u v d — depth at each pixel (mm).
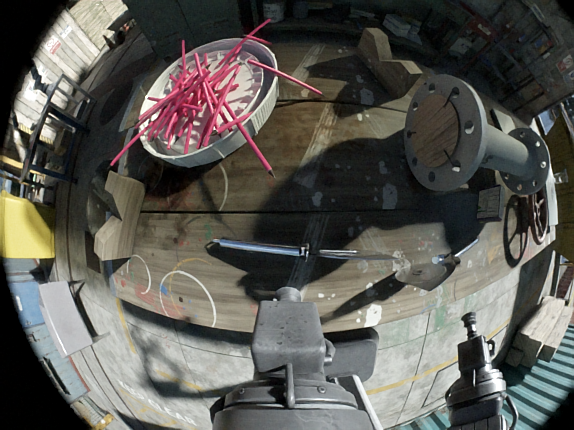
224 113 282
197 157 260
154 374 733
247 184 305
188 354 849
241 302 277
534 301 1195
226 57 286
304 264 296
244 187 304
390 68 303
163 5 466
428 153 248
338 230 308
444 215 332
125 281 248
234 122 228
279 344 59
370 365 724
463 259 325
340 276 299
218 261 283
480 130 144
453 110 178
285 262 294
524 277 1198
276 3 828
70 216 795
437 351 1008
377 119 345
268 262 292
